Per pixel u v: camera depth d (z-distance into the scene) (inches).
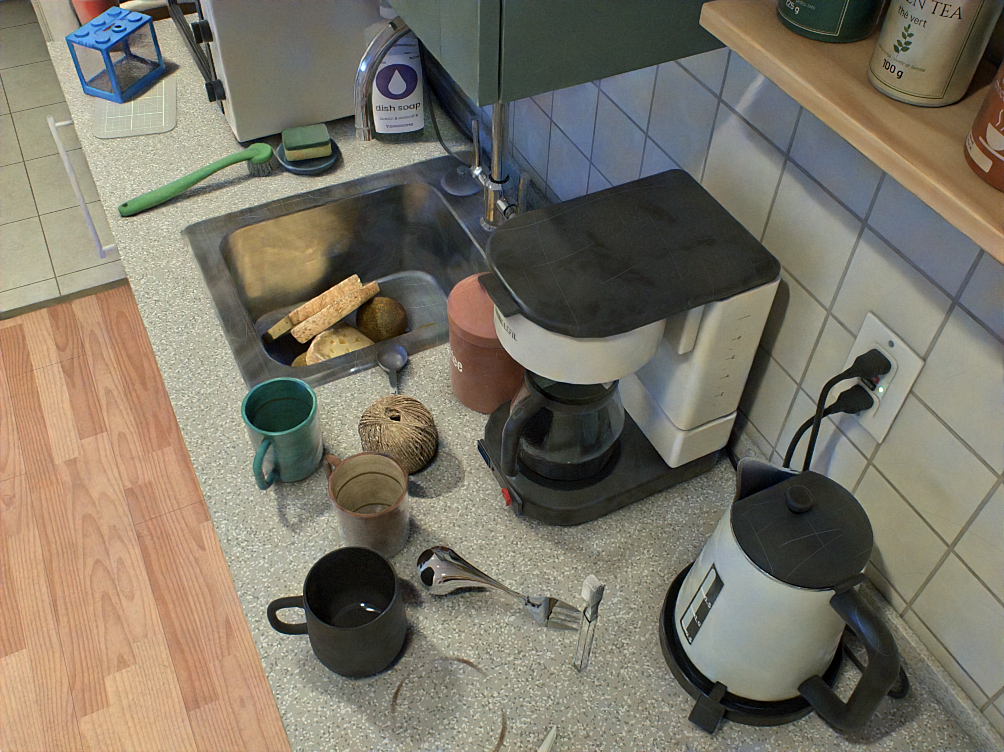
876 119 24.00
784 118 34.03
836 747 34.88
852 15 25.85
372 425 41.13
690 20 30.12
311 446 41.02
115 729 70.47
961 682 35.23
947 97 24.20
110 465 86.59
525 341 33.64
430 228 58.85
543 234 34.94
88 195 112.95
